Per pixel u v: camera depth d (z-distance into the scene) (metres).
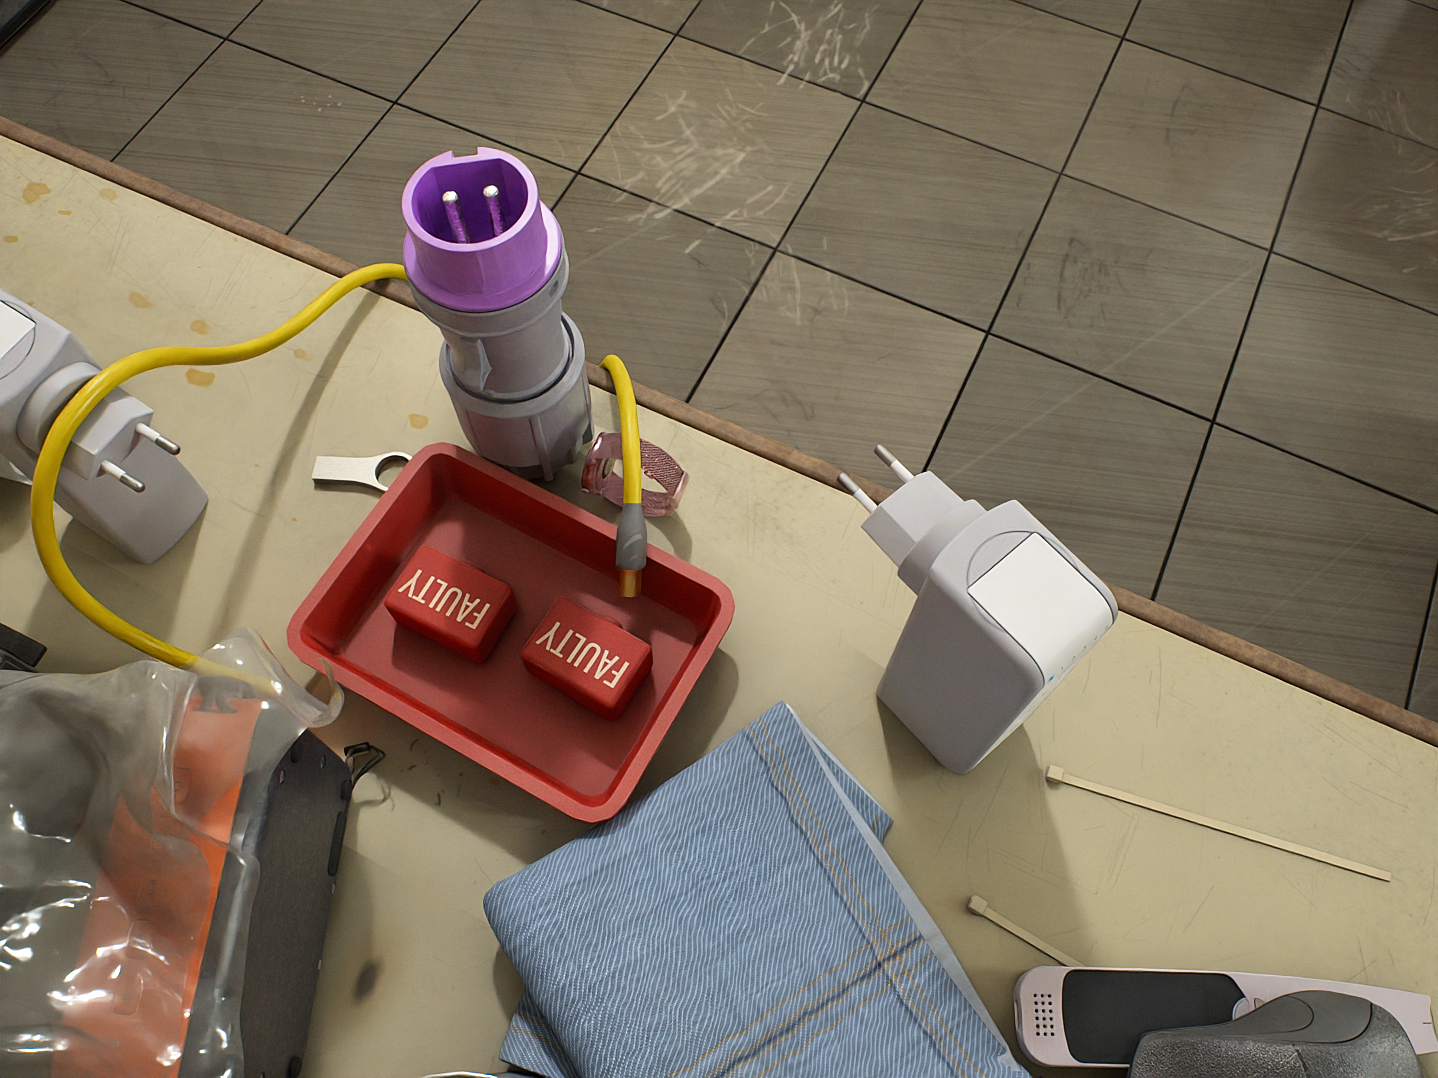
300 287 0.569
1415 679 1.437
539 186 1.755
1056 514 1.529
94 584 0.500
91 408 0.400
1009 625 0.358
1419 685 1.433
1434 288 1.698
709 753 0.461
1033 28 1.916
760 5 1.930
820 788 0.458
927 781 0.468
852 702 0.482
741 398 1.599
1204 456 1.570
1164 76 1.875
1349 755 0.475
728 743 0.460
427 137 1.795
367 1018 0.427
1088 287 1.688
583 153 1.785
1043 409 1.598
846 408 1.594
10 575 0.501
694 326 1.649
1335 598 1.482
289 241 0.581
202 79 1.845
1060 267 1.703
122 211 0.589
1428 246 1.732
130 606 0.496
